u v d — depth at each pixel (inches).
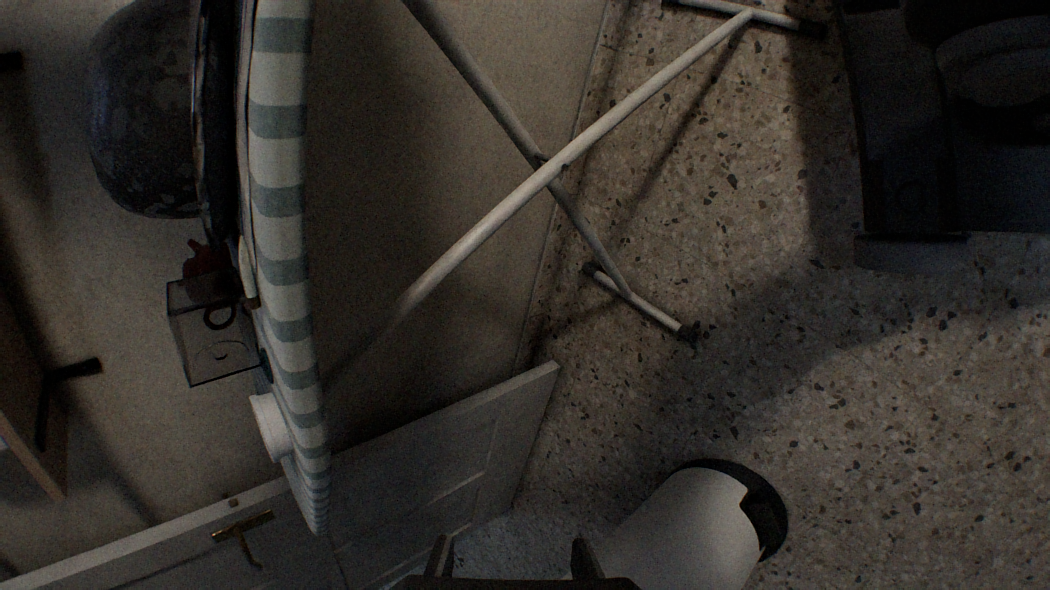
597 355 48.96
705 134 33.31
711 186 34.32
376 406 41.47
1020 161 13.30
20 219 12.09
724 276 35.64
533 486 65.73
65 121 12.12
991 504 20.85
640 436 47.17
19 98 9.63
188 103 8.12
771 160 29.97
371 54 23.05
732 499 36.04
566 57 33.85
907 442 26.27
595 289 46.74
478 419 46.33
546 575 71.11
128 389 21.39
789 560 35.99
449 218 35.47
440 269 20.13
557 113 37.09
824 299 29.66
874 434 28.34
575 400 53.53
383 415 42.98
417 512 49.02
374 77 24.13
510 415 51.34
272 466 34.99
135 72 6.82
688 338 38.54
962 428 22.68
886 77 17.14
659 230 39.21
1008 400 19.68
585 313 48.69
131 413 22.16
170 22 7.00
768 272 32.63
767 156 30.10
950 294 22.27
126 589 21.77
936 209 16.76
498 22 27.61
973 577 21.71
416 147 29.43
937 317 23.30
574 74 35.64
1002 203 14.71
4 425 10.38
